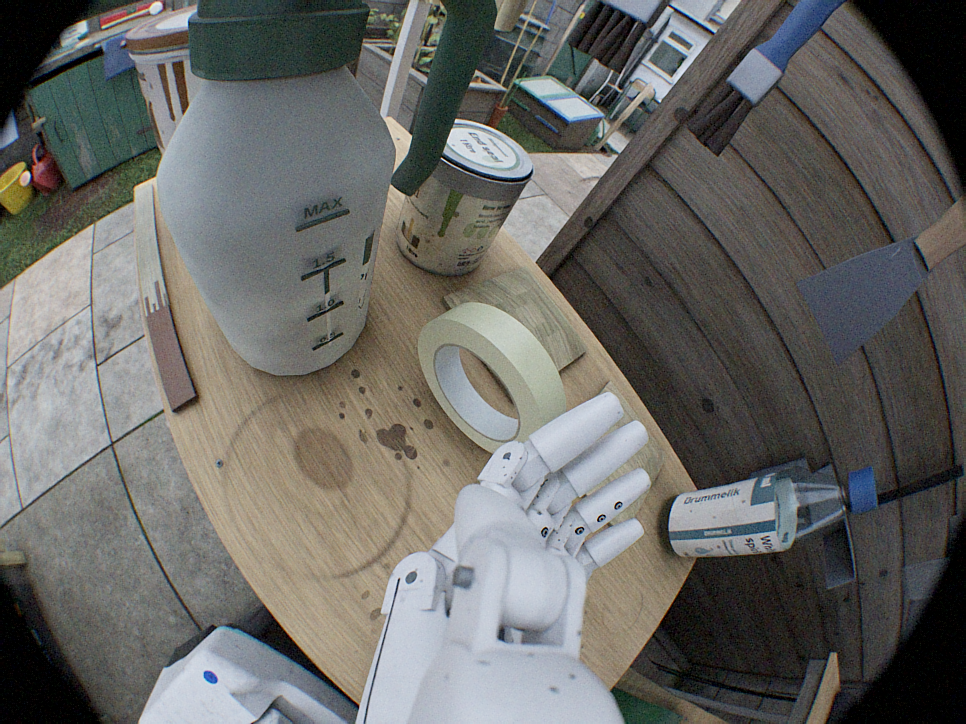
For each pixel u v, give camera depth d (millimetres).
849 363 263
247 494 187
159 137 147
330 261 140
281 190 98
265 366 208
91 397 576
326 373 248
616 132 3434
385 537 211
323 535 196
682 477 334
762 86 100
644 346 578
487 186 231
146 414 663
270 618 504
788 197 264
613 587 247
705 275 421
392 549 209
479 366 301
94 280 692
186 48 89
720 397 479
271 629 517
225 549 621
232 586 582
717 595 622
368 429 242
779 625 441
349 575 189
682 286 461
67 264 635
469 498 58
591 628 222
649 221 455
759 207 306
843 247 224
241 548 168
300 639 153
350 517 209
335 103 97
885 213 151
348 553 197
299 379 238
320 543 193
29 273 507
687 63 2721
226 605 547
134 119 753
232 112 75
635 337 585
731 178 318
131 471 575
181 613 471
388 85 422
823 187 215
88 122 535
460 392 259
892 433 206
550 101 2061
